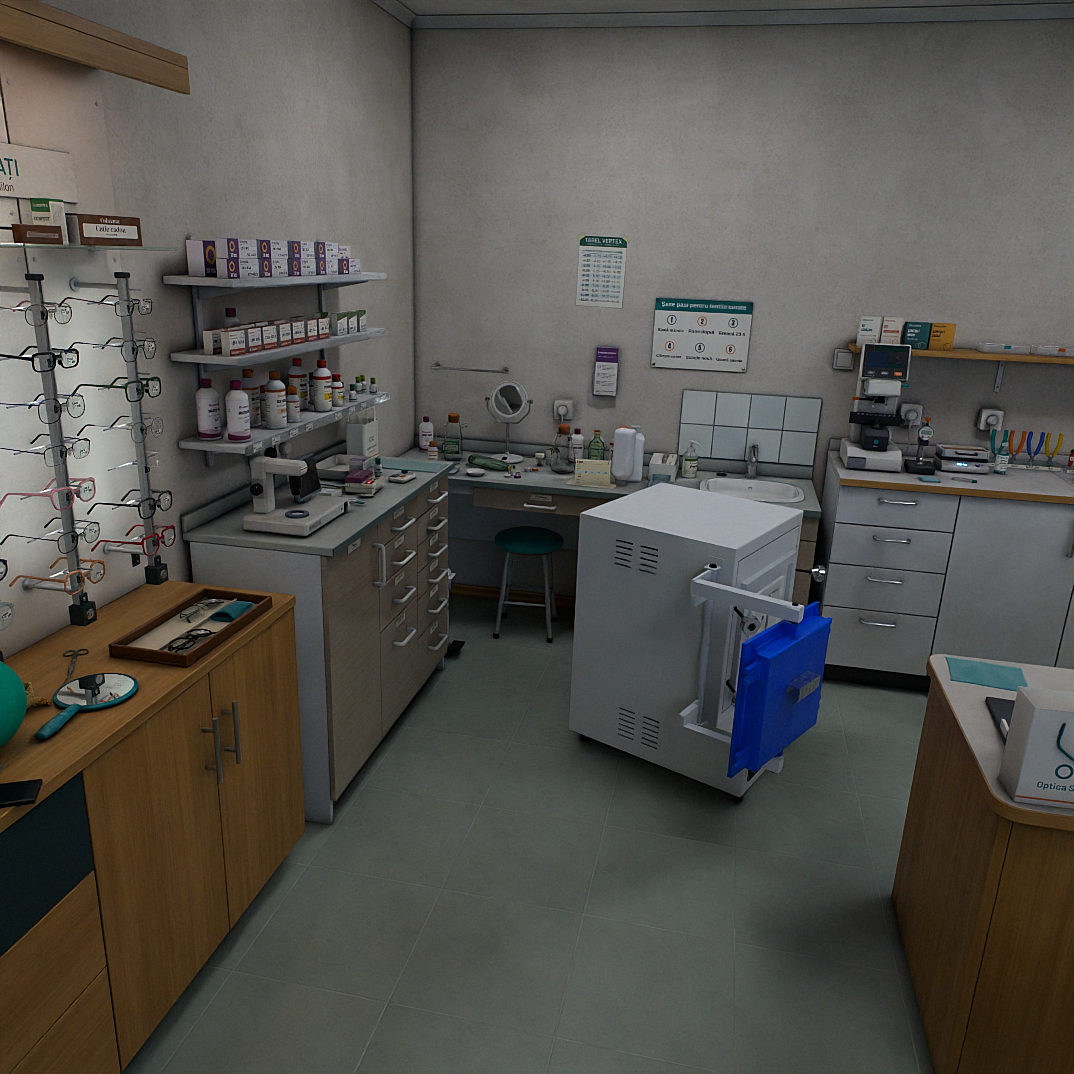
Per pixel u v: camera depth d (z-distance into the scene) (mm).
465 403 4263
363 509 2813
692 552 2735
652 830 2757
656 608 2860
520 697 3542
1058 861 1715
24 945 1497
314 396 2962
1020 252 3591
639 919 2389
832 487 3707
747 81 3614
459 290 4109
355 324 3145
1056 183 3497
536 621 4274
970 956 1814
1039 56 3390
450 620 4248
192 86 2389
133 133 2180
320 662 2561
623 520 2888
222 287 2454
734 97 3641
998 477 3562
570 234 3932
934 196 3596
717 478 3943
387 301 3853
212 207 2527
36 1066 1558
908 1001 2164
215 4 2456
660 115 3717
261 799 2266
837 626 3650
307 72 2985
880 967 2263
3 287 1748
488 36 3767
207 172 2489
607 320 4008
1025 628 3494
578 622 3064
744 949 2301
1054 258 3573
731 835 2749
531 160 3876
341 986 2141
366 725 2886
